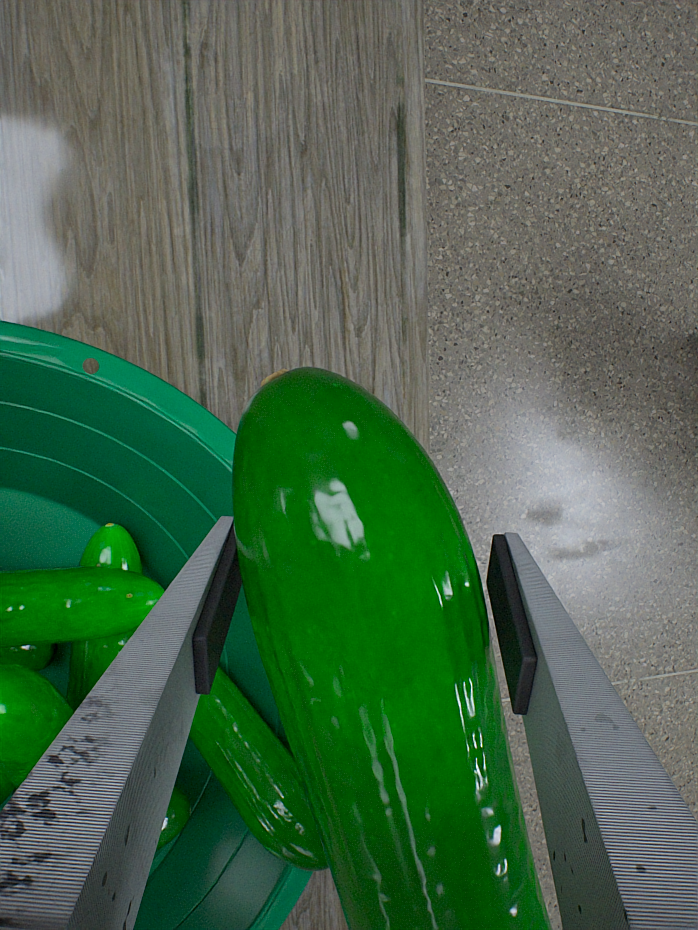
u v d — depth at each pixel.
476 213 1.301
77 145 0.374
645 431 1.470
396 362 0.443
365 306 0.433
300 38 0.404
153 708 0.084
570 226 1.366
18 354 0.310
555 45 1.317
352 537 0.102
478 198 1.300
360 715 0.105
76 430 0.344
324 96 0.412
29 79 0.363
